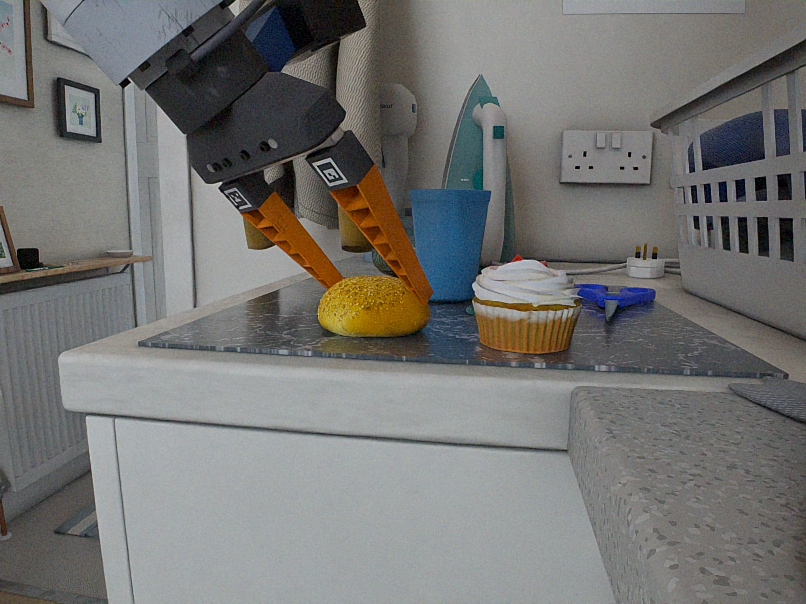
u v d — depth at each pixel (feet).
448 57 3.059
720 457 0.611
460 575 0.968
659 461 0.603
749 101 2.853
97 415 1.041
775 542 0.445
